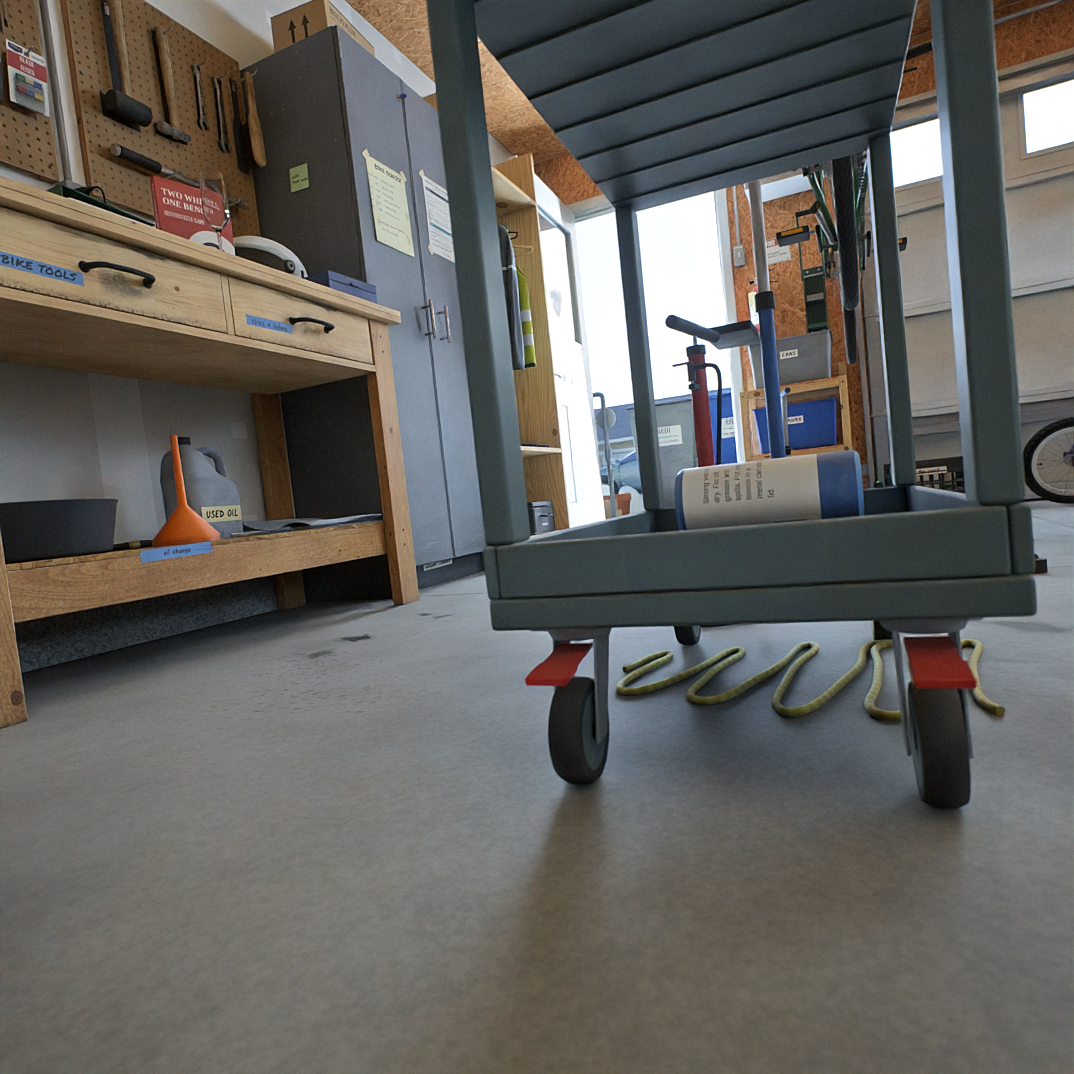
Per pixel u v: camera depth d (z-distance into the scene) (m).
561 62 0.787
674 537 0.581
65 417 1.763
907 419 1.059
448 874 0.527
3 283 1.173
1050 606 1.197
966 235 0.487
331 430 2.354
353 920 0.480
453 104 0.624
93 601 1.309
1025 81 3.353
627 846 0.541
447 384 2.646
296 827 0.638
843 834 0.525
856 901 0.442
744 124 0.968
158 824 0.678
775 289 3.989
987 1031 0.333
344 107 2.217
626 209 1.193
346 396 2.315
